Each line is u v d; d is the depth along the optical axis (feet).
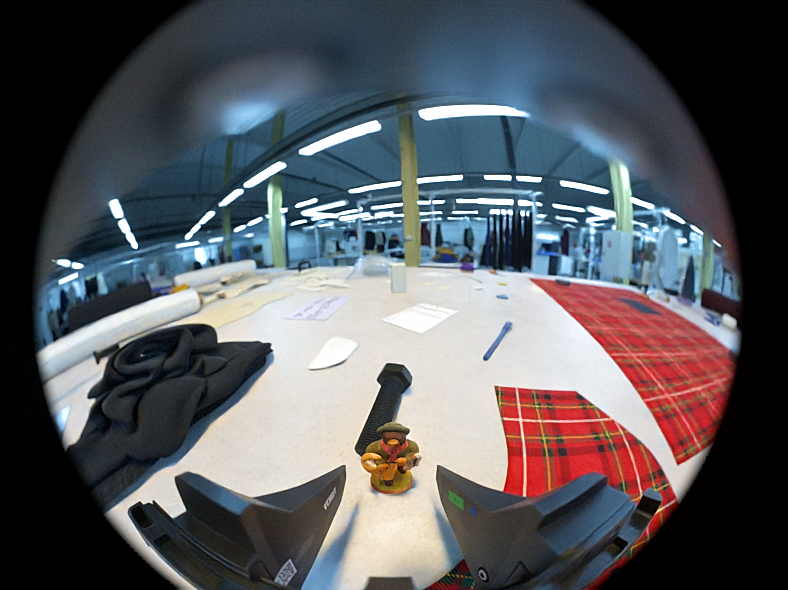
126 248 14.073
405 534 0.218
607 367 0.549
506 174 12.822
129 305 1.298
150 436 0.200
